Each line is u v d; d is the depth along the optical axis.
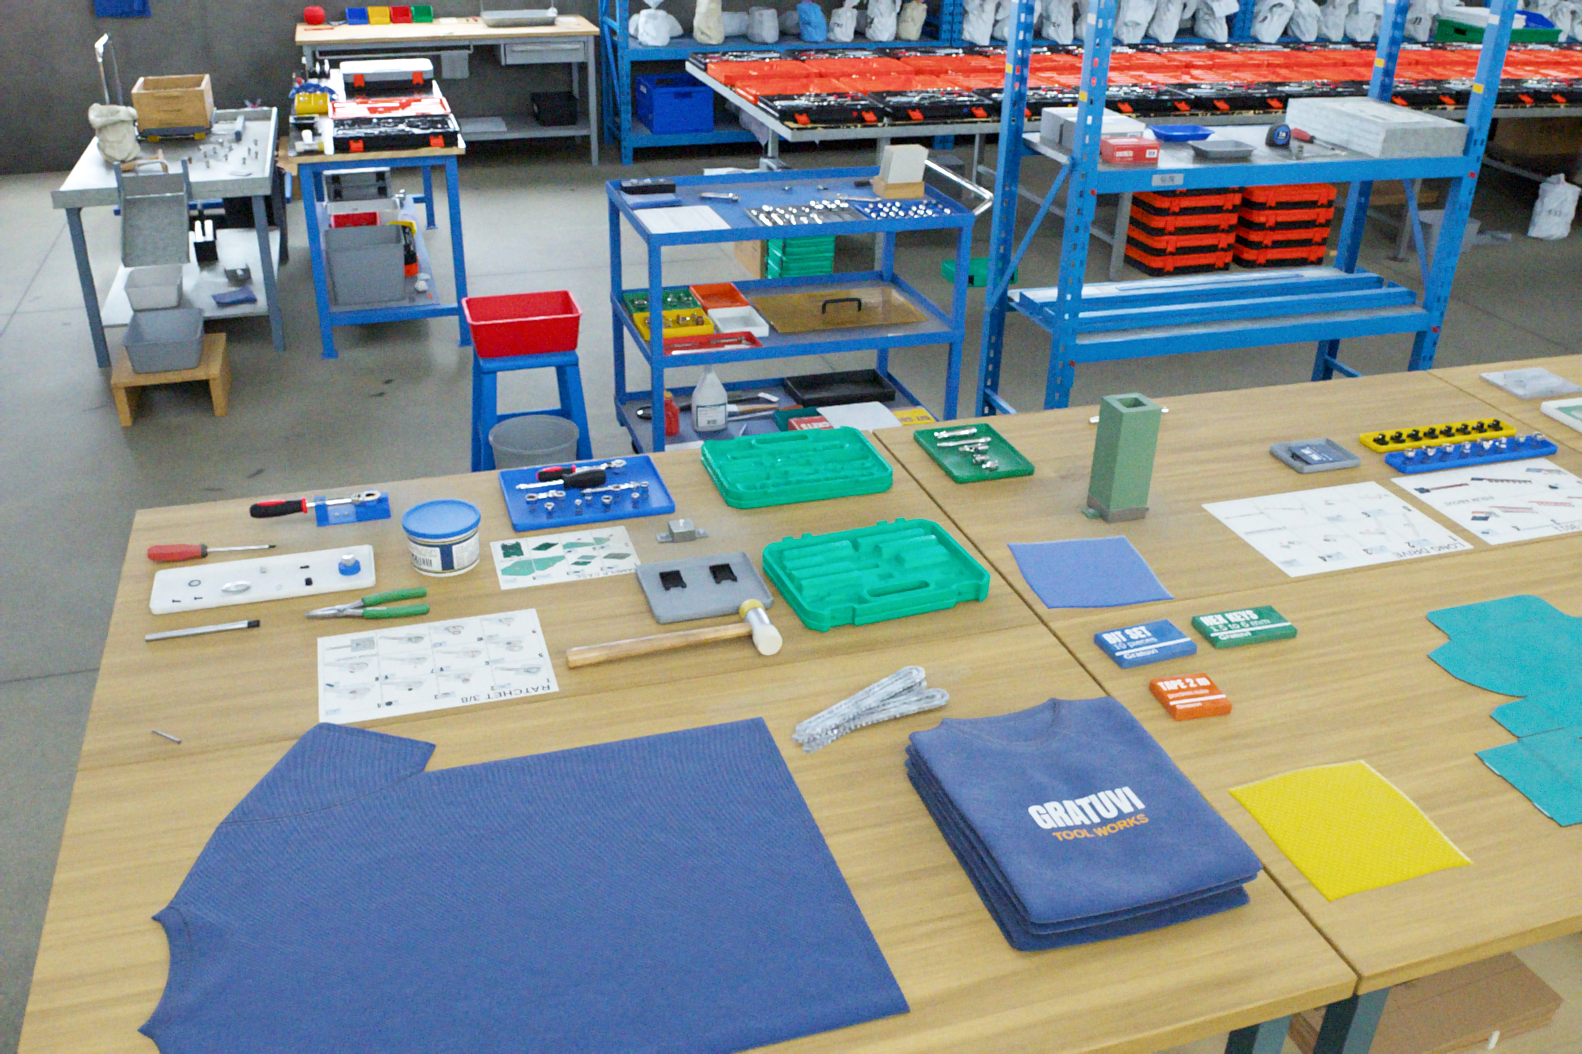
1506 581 2.053
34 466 4.127
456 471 4.154
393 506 2.193
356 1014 1.262
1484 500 2.302
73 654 3.216
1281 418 2.601
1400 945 1.372
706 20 7.618
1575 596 2.016
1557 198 6.776
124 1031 1.238
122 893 1.398
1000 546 2.118
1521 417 2.639
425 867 1.443
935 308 3.992
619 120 8.114
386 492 2.237
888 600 1.906
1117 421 2.124
